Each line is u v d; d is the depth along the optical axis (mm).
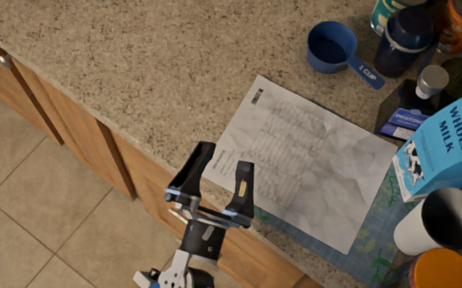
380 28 1041
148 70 1018
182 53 1033
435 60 1042
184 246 765
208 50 1037
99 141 1336
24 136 1946
